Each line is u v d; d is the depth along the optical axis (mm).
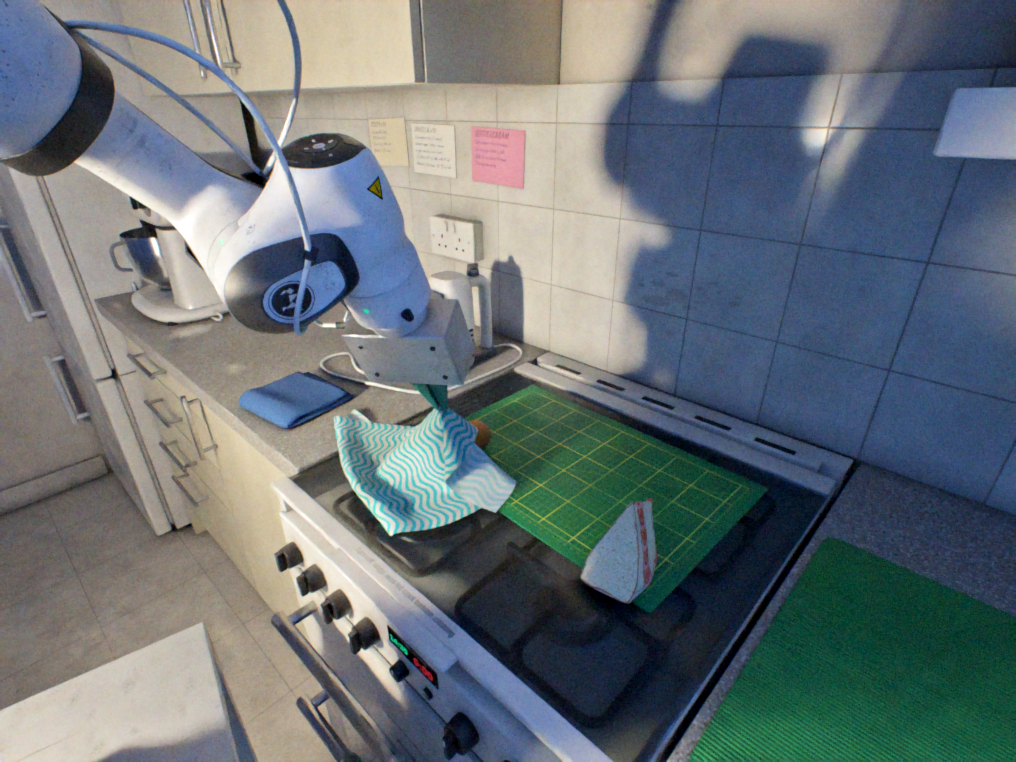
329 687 703
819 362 813
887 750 456
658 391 1020
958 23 598
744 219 817
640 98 863
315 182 429
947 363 704
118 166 433
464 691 564
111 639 1619
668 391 1016
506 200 1132
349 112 1399
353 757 811
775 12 709
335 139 452
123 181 443
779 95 731
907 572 625
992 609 578
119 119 411
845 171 710
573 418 939
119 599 1750
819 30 684
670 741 483
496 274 1228
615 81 890
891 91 651
